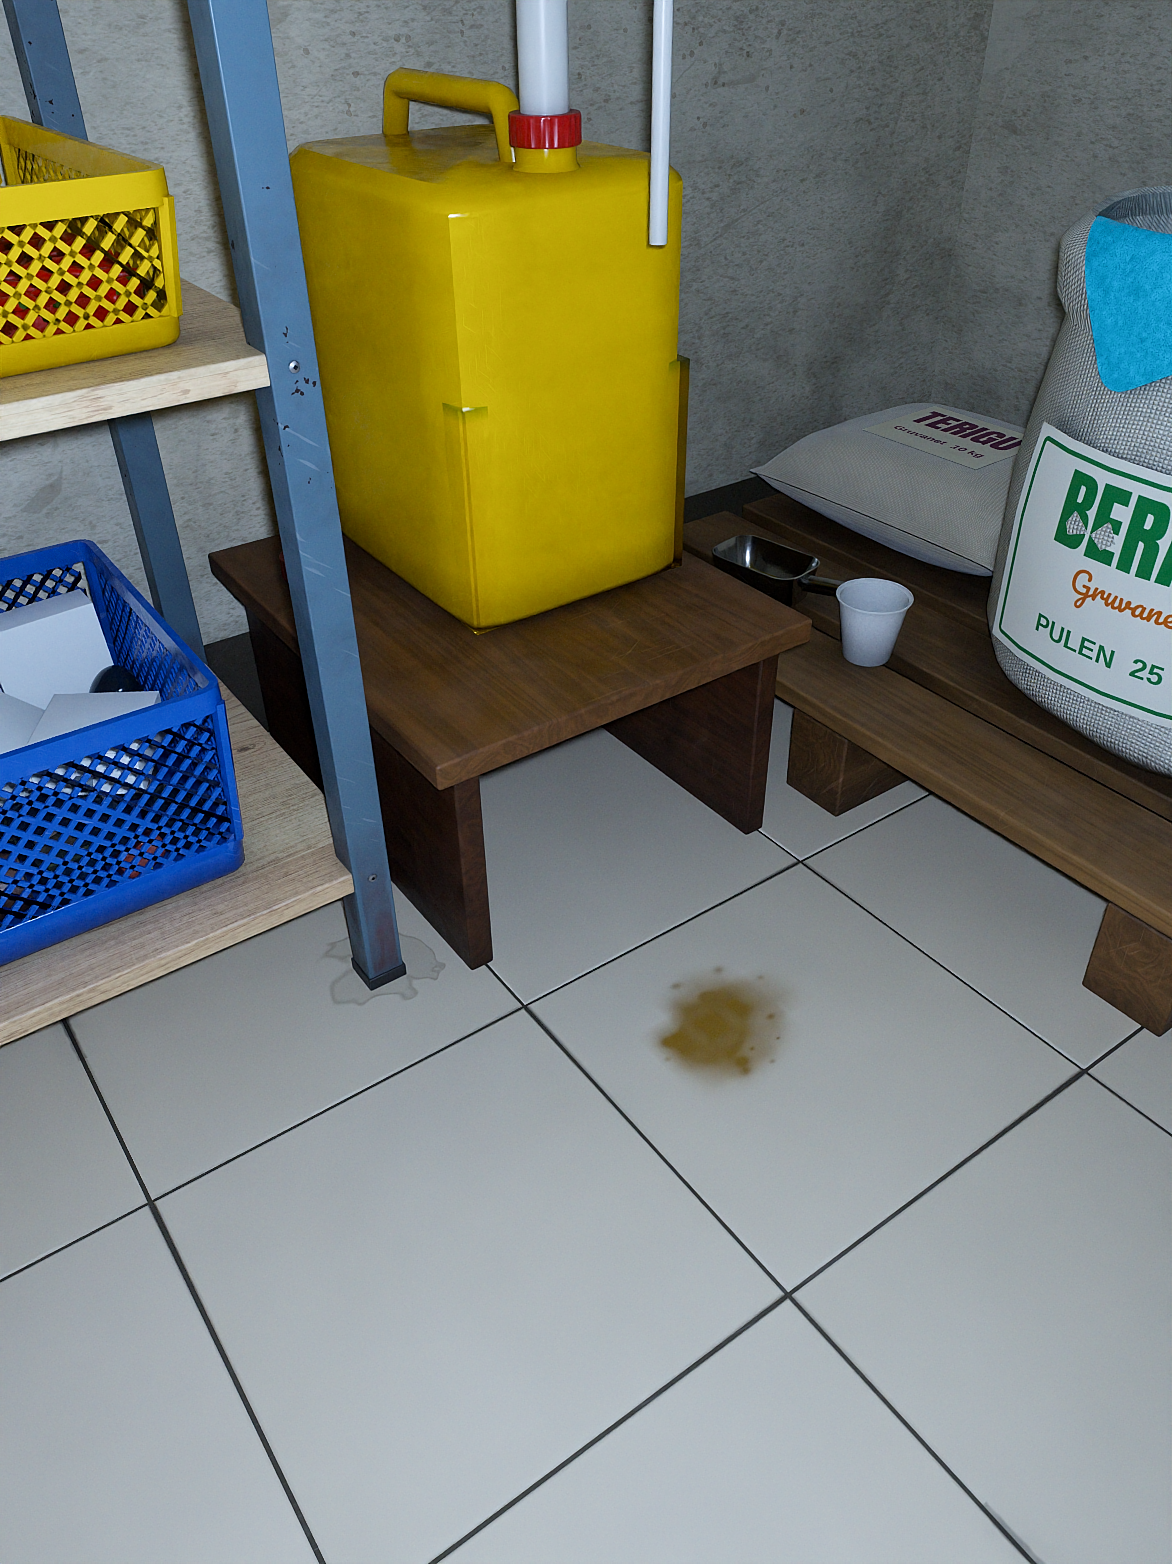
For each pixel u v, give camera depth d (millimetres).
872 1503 638
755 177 1289
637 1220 778
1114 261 833
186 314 730
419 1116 848
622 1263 754
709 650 943
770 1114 846
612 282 874
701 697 1084
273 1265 755
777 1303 733
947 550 1347
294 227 634
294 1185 803
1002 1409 677
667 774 1179
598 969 966
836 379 1511
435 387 870
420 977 960
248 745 1022
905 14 1304
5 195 581
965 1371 695
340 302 947
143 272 640
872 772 1124
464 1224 777
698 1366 699
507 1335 716
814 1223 775
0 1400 687
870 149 1365
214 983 957
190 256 990
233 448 1089
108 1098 864
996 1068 878
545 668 923
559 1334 716
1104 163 1331
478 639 961
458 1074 879
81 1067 888
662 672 916
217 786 831
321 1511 637
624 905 1029
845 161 1352
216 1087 871
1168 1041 898
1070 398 919
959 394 1597
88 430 1007
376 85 1013
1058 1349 705
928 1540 623
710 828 1115
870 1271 747
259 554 1096
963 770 998
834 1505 637
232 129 594
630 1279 745
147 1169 814
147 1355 708
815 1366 698
